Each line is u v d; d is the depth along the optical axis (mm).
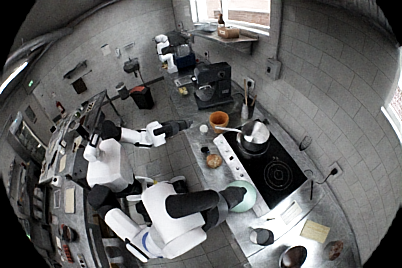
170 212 146
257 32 747
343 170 435
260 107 1095
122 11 1835
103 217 298
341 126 429
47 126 2168
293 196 623
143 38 2587
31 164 889
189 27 1942
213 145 949
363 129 290
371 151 241
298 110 718
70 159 936
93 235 505
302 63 551
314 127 625
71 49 1680
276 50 663
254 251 452
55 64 1560
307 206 552
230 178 774
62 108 2353
